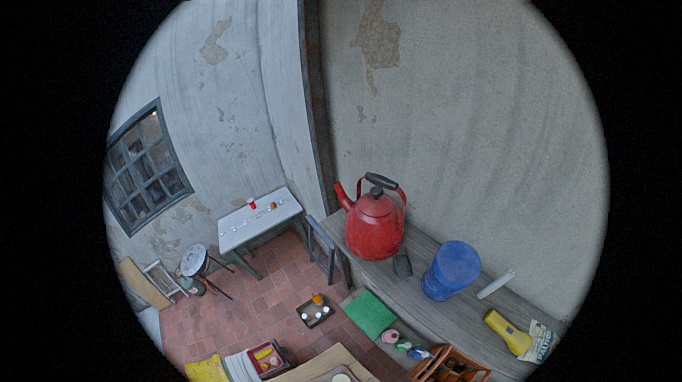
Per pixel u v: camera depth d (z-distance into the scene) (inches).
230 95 41.35
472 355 5.83
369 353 38.44
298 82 26.12
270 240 83.19
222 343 30.86
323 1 11.69
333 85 19.11
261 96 50.18
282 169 71.89
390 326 35.58
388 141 16.59
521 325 5.70
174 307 32.30
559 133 3.84
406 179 16.90
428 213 16.26
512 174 7.92
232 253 47.57
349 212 16.24
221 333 34.79
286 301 55.57
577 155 2.91
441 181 13.50
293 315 50.63
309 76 17.34
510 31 3.26
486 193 10.24
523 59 3.81
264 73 42.26
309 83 17.88
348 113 19.50
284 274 66.70
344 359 21.72
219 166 49.76
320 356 22.05
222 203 55.94
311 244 66.81
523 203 7.65
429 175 14.33
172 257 39.22
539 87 3.88
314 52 15.84
